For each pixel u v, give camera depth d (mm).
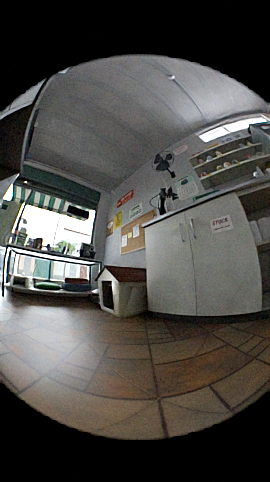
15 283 962
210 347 316
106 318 872
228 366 155
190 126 1231
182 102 741
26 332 296
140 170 2283
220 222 612
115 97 696
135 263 1808
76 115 879
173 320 771
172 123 1243
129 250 1955
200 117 965
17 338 203
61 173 2072
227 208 582
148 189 1935
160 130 1430
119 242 2252
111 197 3053
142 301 1098
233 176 835
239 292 453
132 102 834
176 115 1051
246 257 464
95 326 665
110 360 304
